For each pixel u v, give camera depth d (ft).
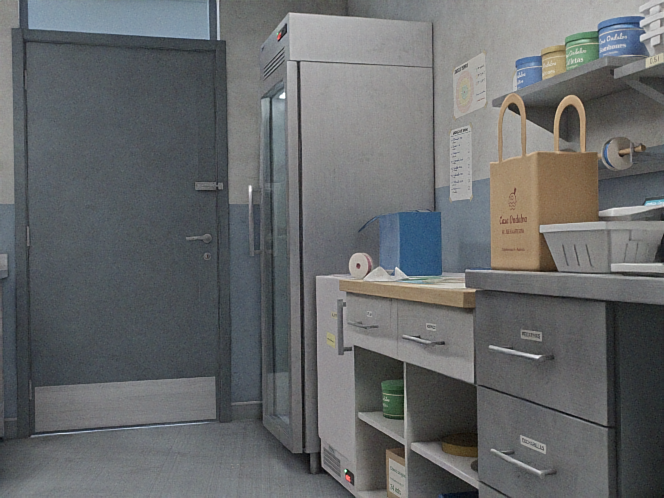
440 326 7.034
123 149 14.942
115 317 14.890
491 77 10.482
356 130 11.832
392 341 8.143
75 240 14.703
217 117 15.376
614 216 5.654
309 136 11.636
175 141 15.203
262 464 12.341
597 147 8.345
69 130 14.683
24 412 14.406
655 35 6.360
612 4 8.085
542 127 8.751
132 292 14.975
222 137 15.394
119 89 14.927
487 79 10.586
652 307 4.740
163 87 15.146
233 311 15.481
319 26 11.684
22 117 14.417
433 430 8.077
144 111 15.049
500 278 5.693
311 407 11.628
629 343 4.696
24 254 14.415
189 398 15.251
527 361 5.525
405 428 8.026
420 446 7.851
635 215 5.551
